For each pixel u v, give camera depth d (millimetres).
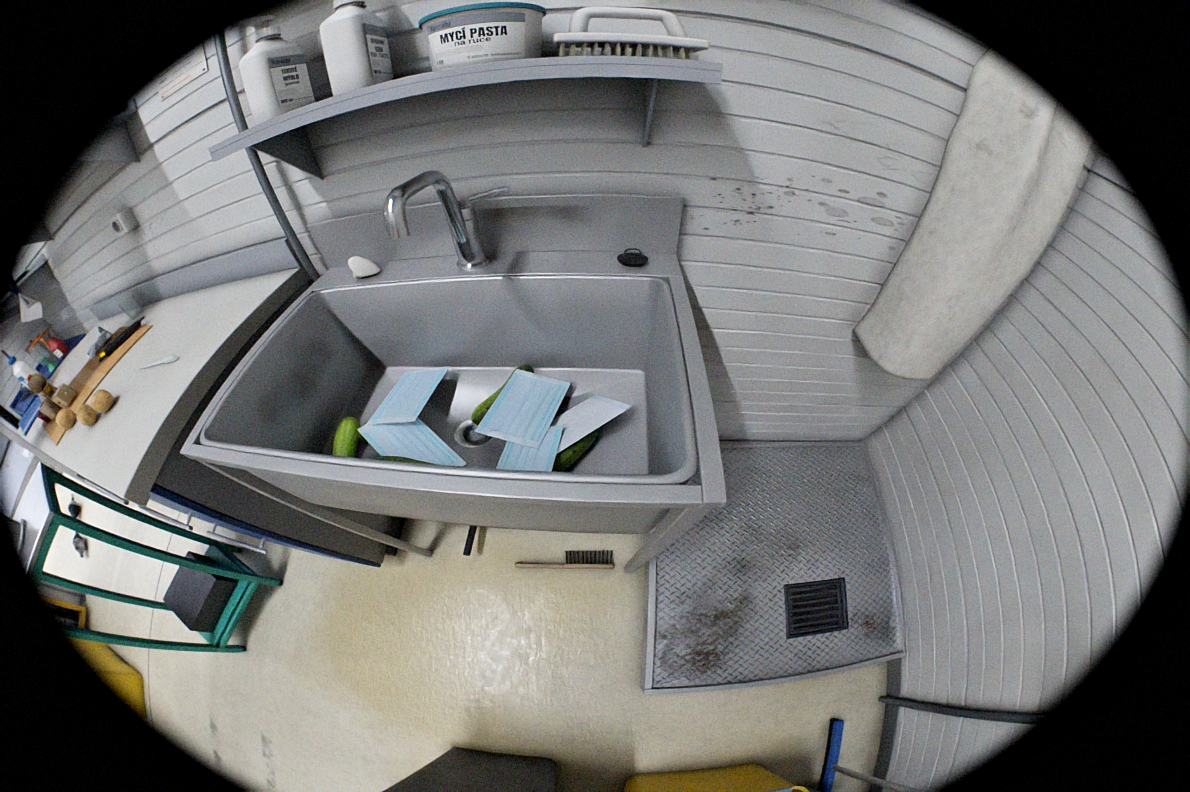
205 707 467
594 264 547
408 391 634
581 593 973
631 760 587
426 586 971
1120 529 219
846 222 489
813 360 829
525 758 573
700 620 846
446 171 454
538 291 550
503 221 526
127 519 956
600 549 1067
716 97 330
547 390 648
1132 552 171
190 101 195
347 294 548
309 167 391
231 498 459
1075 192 238
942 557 705
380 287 538
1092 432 337
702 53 265
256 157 335
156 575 814
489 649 846
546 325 619
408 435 590
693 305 706
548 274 528
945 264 416
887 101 267
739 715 675
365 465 319
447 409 663
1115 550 213
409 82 226
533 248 576
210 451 321
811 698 681
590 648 856
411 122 366
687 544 1003
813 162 403
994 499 584
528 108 363
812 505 1064
